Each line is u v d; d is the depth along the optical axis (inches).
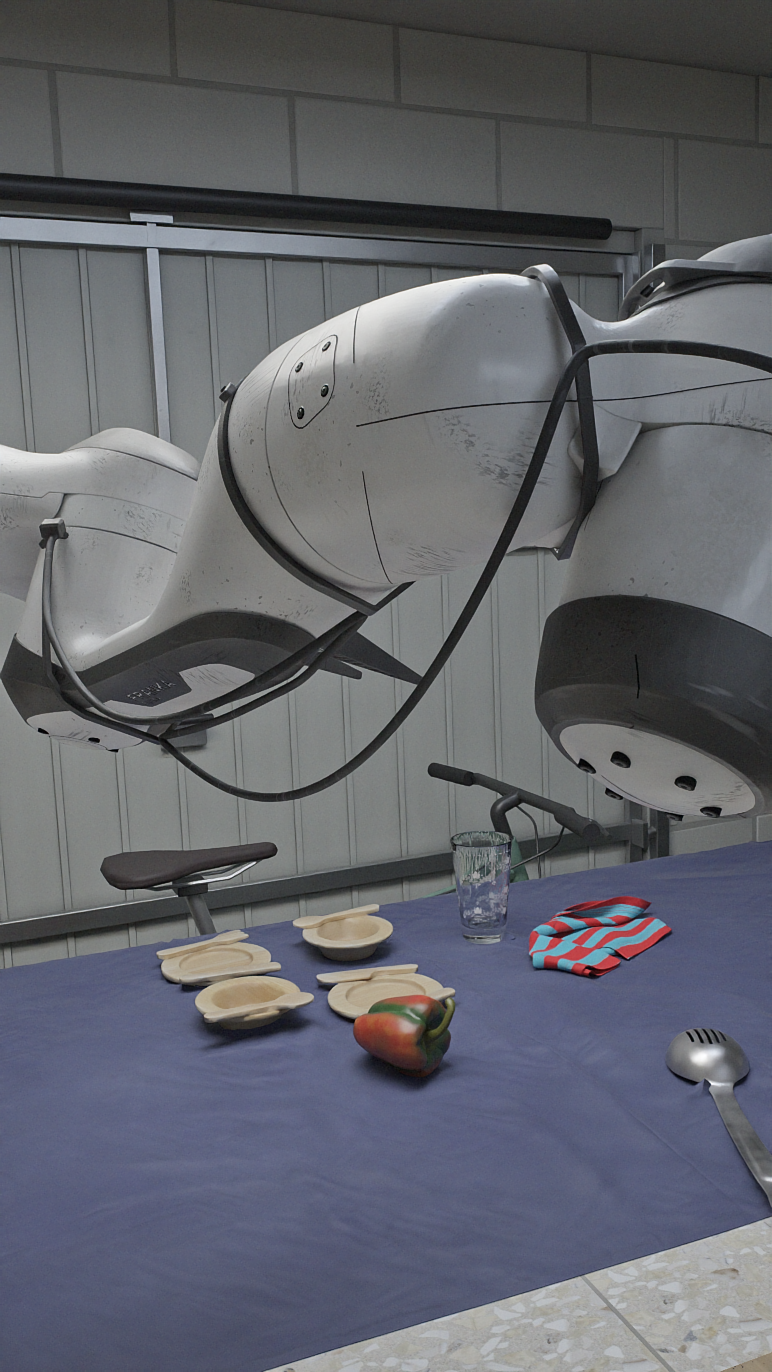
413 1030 44.57
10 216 84.68
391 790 101.98
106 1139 41.97
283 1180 38.81
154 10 85.55
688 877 69.55
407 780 102.48
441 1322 31.69
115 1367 30.41
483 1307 32.23
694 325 16.07
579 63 99.41
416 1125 42.08
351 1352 30.68
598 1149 39.99
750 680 14.08
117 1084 46.15
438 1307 32.25
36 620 25.68
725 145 105.98
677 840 112.79
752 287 16.05
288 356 18.14
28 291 85.83
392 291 96.83
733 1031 48.63
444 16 91.55
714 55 101.51
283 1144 41.06
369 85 92.48
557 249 101.90
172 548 26.16
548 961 55.15
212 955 59.17
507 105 97.26
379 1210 36.94
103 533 25.63
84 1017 52.73
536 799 81.75
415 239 96.54
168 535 26.07
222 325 91.66
